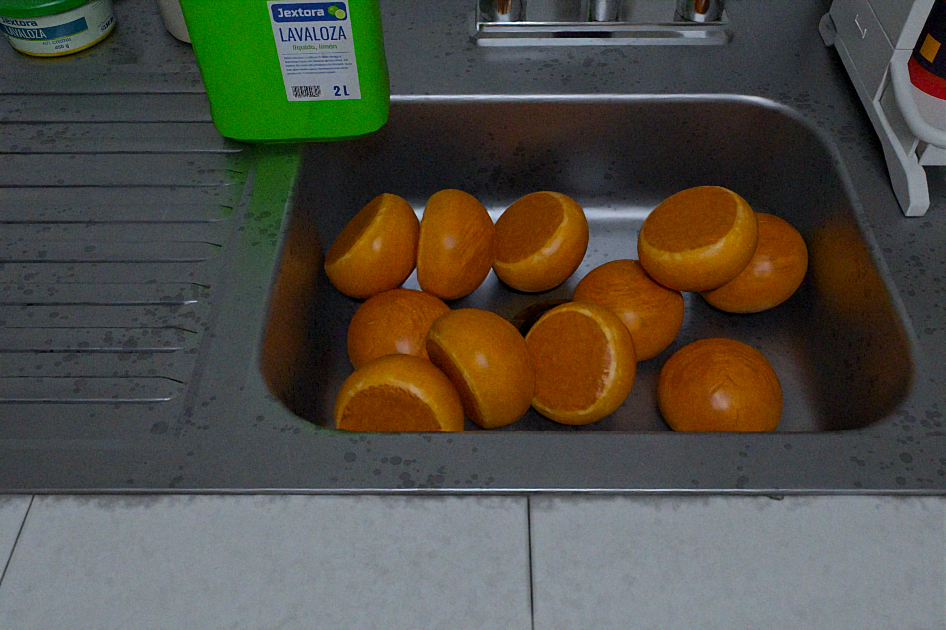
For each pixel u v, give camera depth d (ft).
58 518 1.736
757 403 2.227
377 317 2.403
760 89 2.649
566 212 2.559
